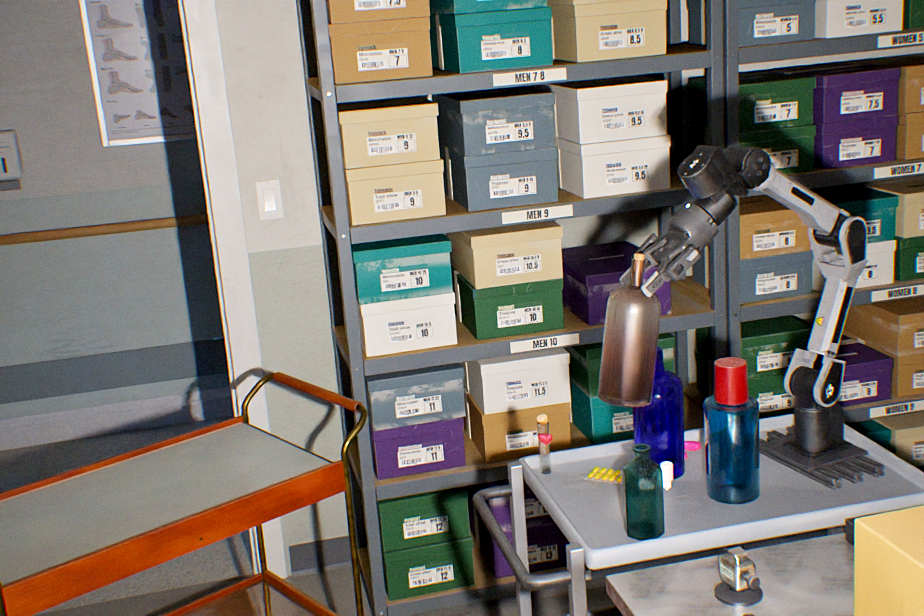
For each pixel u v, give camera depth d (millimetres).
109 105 4766
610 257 3436
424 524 3314
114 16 4694
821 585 1688
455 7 2995
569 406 3322
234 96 3309
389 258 3093
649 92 3170
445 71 3153
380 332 3140
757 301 3401
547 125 3119
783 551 1792
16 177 4665
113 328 4983
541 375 3279
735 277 3326
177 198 4919
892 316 3542
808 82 3273
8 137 4623
